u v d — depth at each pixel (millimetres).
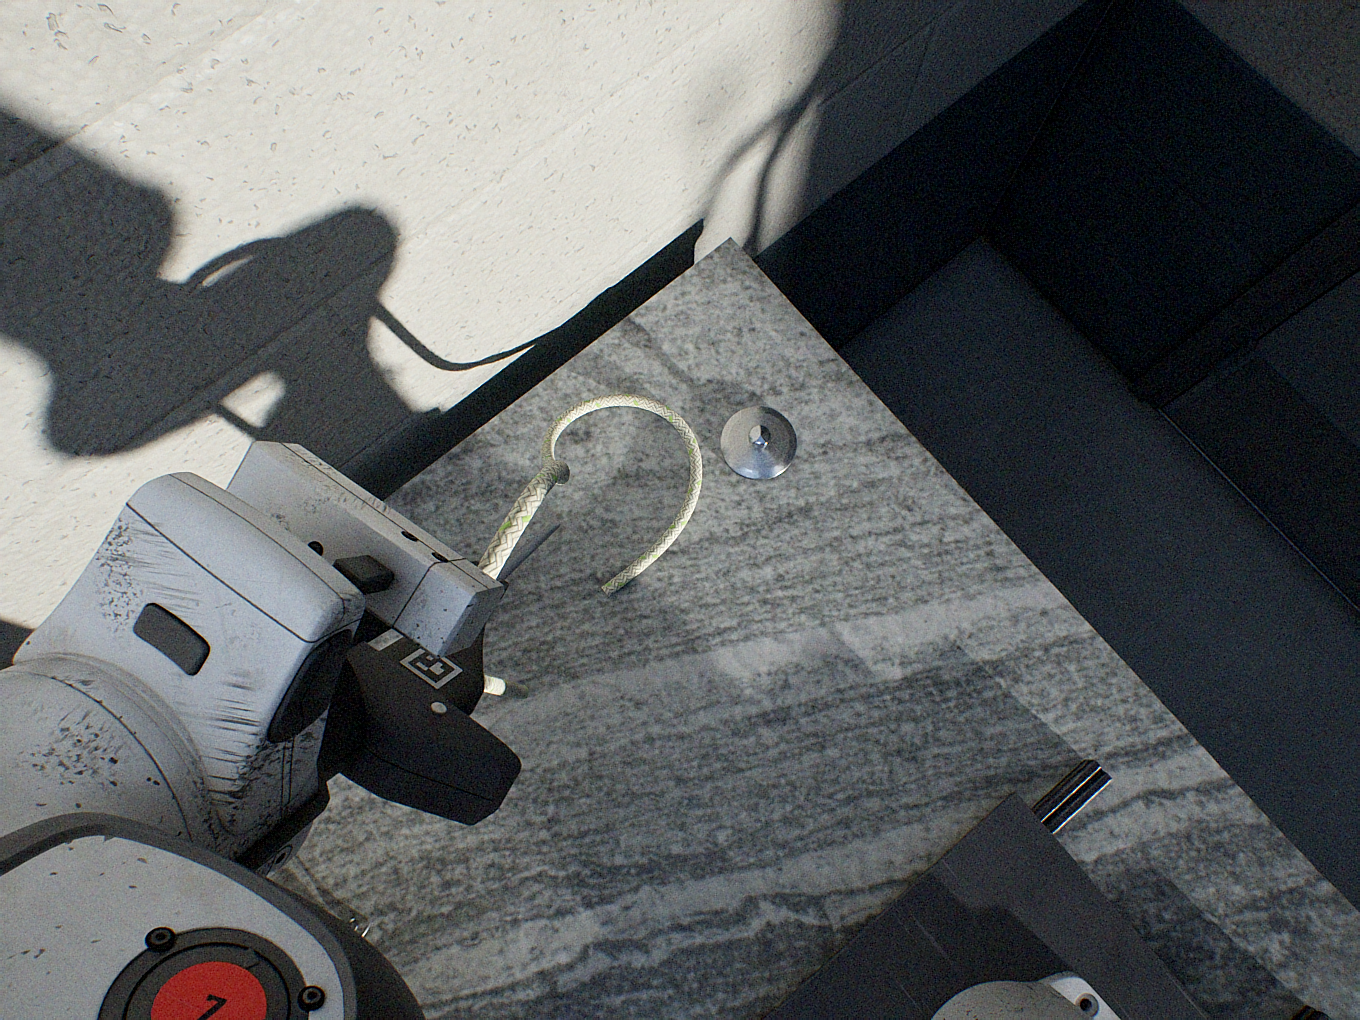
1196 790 752
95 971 159
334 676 255
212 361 574
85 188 423
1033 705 768
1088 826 747
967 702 769
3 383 480
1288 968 722
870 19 793
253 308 561
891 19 819
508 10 509
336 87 472
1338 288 1193
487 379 841
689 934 733
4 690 226
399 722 315
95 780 216
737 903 737
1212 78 1144
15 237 420
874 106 944
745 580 794
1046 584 790
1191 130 1215
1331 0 997
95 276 464
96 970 160
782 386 833
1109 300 1561
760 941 731
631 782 758
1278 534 1600
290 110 464
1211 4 1089
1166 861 740
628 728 768
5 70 366
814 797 754
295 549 243
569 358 925
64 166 409
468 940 734
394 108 510
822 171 986
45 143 396
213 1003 162
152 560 239
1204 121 1191
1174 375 1532
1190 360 1478
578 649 783
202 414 609
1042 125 1431
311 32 437
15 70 368
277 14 420
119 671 238
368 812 756
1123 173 1356
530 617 789
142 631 237
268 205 504
